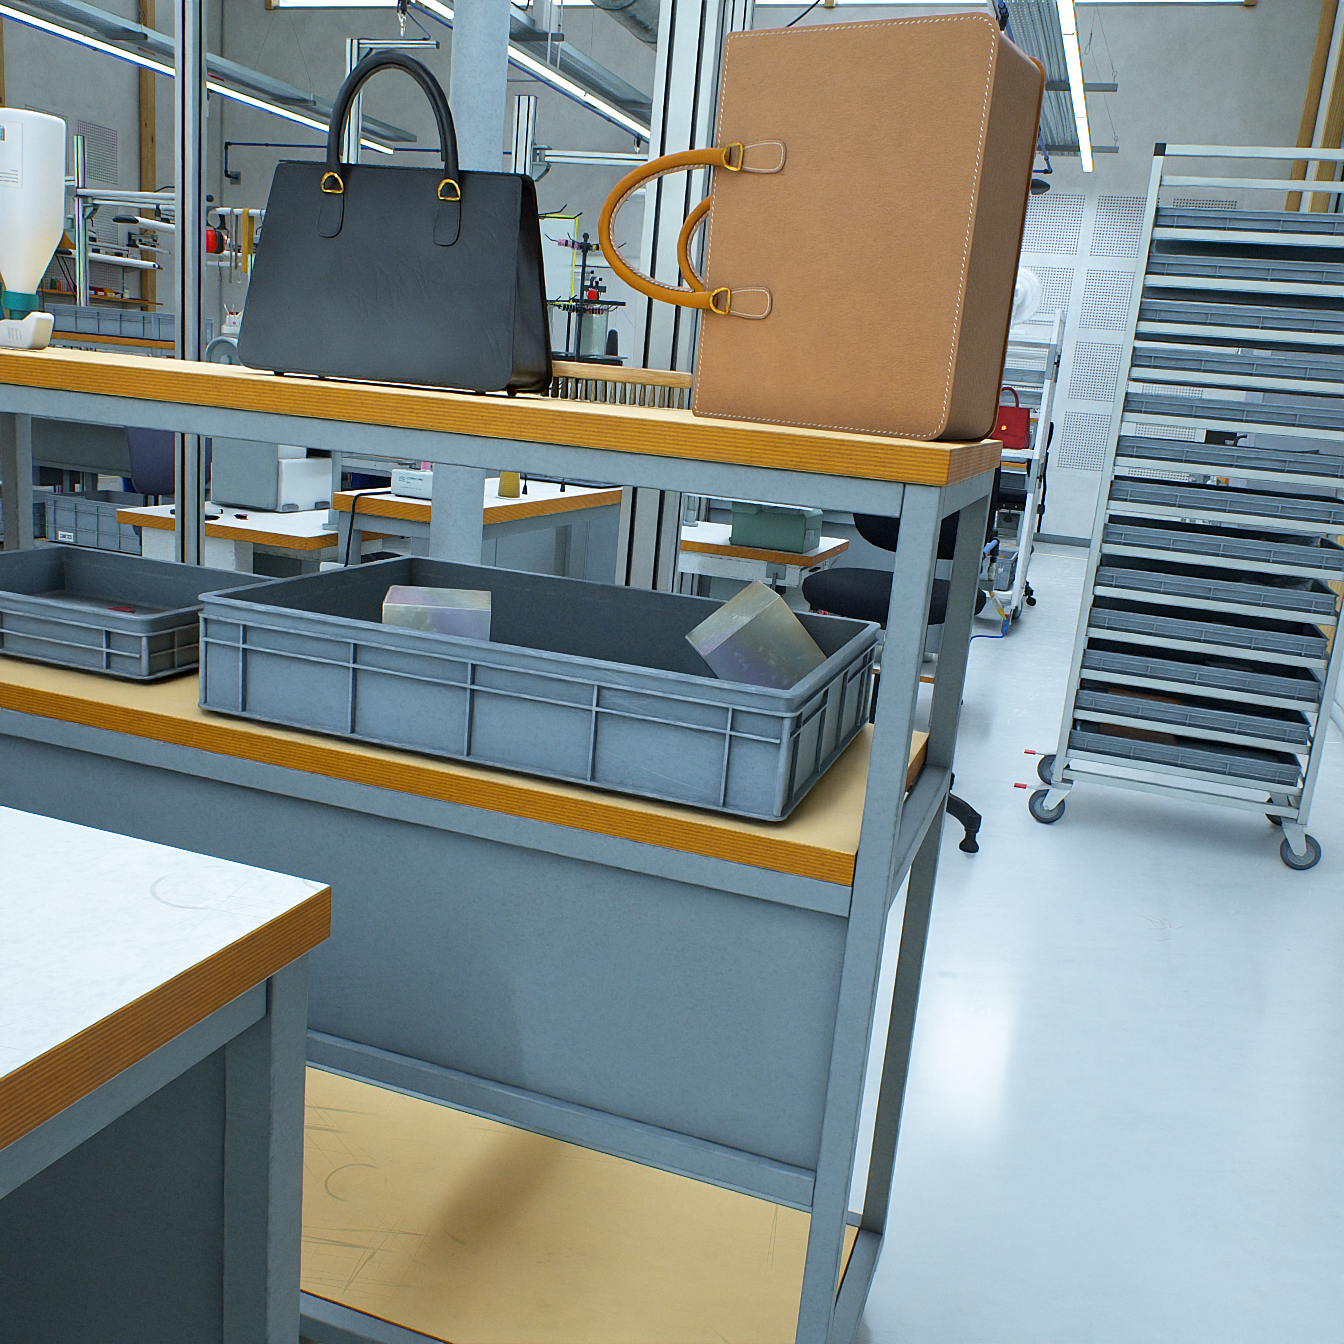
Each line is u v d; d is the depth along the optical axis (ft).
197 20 7.319
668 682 3.527
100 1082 2.252
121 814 4.240
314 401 3.644
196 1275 3.107
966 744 14.199
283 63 42.614
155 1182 3.094
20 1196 3.263
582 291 14.228
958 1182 6.170
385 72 41.468
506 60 8.168
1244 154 10.125
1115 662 11.289
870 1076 7.062
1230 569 11.988
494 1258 4.687
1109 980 8.546
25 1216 3.271
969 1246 5.707
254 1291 2.971
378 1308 4.389
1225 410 10.624
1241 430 10.564
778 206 3.655
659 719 3.546
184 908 2.695
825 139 3.546
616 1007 3.745
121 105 39.513
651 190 5.428
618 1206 5.044
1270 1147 6.719
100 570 5.501
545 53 29.374
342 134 4.072
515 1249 4.745
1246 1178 6.420
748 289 3.749
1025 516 20.938
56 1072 2.145
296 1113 2.950
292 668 3.952
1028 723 15.417
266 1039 2.817
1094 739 11.458
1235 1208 6.164
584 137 39.678
